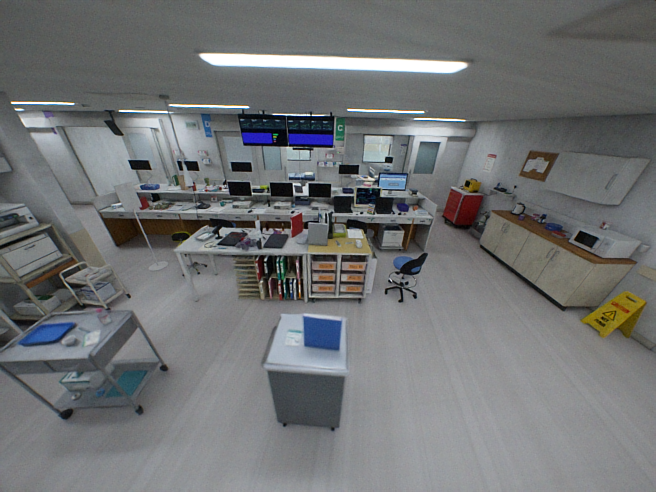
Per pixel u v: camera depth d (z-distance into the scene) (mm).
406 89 1677
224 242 2817
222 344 2513
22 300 2768
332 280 2948
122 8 598
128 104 3492
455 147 5982
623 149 2836
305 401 1552
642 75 1064
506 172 4710
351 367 2309
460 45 797
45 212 2697
